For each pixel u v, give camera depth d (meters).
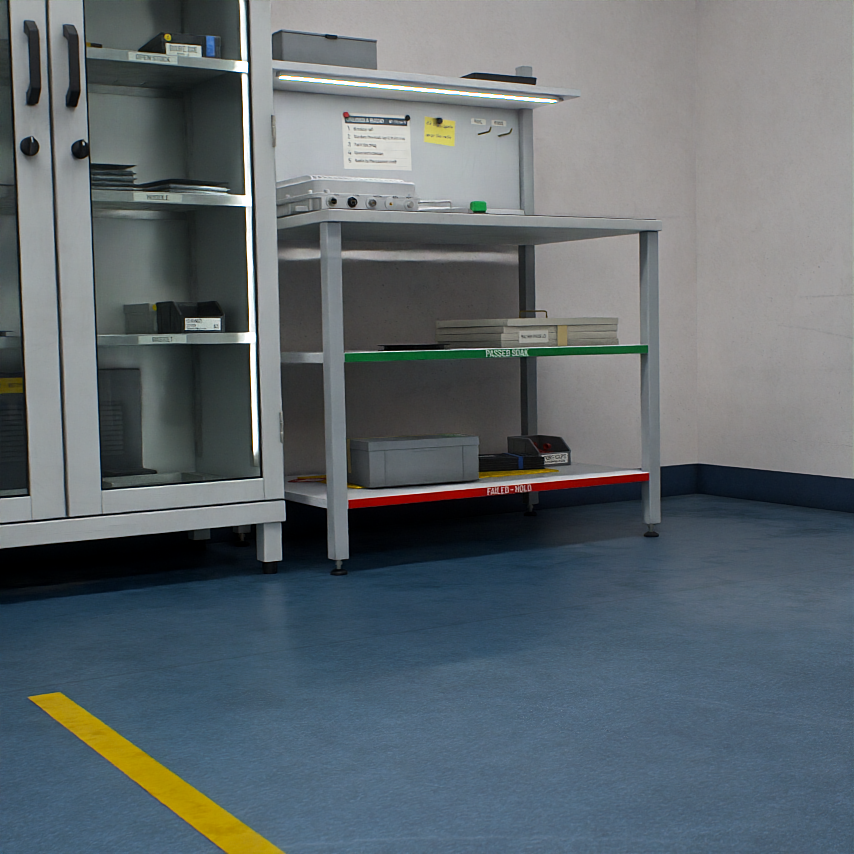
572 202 4.189
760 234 4.215
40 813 1.570
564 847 1.433
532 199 3.979
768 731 1.831
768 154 4.169
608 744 1.788
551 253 4.157
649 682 2.099
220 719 1.943
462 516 4.032
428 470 3.340
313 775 1.685
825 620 2.518
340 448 3.082
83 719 1.954
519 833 1.476
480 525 3.862
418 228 3.282
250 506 3.081
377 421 3.871
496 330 3.445
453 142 3.850
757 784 1.619
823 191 3.993
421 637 2.444
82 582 3.075
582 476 3.493
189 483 3.008
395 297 3.882
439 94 3.696
